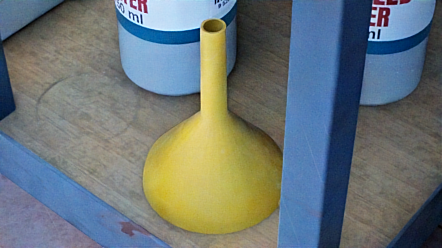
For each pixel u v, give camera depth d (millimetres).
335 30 315
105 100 577
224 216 493
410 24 527
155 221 506
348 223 504
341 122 352
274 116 566
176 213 498
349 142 369
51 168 519
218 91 474
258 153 504
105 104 575
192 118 501
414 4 517
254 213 499
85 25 633
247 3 650
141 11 534
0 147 549
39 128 559
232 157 492
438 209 521
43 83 589
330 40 320
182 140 499
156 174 509
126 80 591
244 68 599
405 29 528
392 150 544
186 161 495
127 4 539
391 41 532
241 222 498
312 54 330
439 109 569
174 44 545
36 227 625
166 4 525
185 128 502
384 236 497
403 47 538
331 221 395
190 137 495
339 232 411
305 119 353
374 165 535
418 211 494
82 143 550
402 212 509
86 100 577
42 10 633
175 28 537
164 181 503
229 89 584
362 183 525
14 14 613
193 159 493
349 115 355
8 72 598
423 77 591
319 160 361
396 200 515
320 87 337
